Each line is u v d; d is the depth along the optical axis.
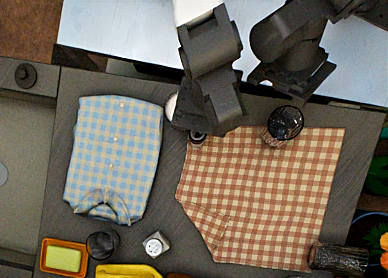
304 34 0.664
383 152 1.604
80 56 1.220
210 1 0.608
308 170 0.983
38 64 1.051
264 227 1.023
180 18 0.619
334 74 1.003
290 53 0.722
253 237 1.032
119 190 1.045
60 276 1.146
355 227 1.221
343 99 1.010
